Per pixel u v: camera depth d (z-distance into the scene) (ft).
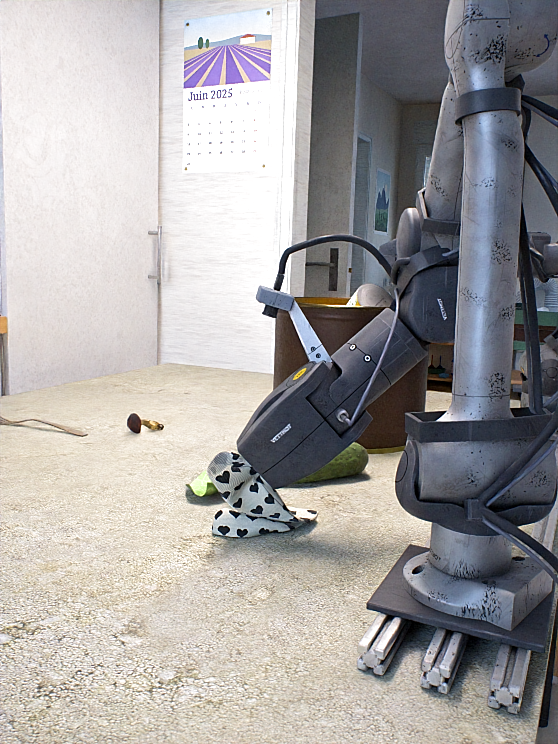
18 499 2.700
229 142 6.355
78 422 3.987
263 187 6.265
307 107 6.235
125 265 6.353
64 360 5.765
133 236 6.415
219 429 3.934
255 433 2.265
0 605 1.881
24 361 5.373
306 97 6.195
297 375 2.360
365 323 3.416
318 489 2.942
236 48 6.206
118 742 1.365
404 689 1.568
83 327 5.932
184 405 4.552
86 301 5.933
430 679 1.561
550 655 5.113
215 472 2.350
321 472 2.972
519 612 1.702
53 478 2.969
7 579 2.033
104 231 6.051
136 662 1.637
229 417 4.246
